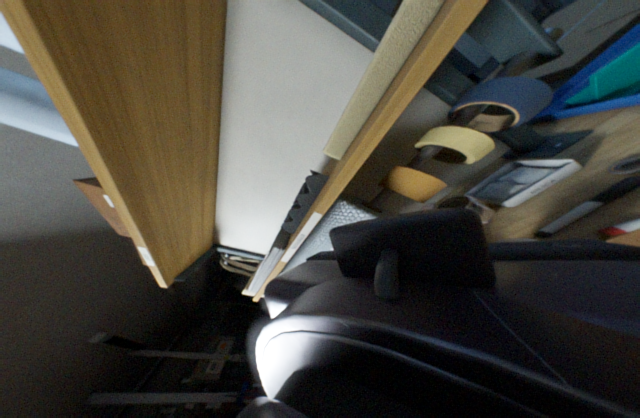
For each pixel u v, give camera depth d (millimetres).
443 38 93
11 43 143
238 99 265
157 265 323
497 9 131
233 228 511
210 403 1579
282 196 411
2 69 174
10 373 727
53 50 104
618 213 191
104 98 136
